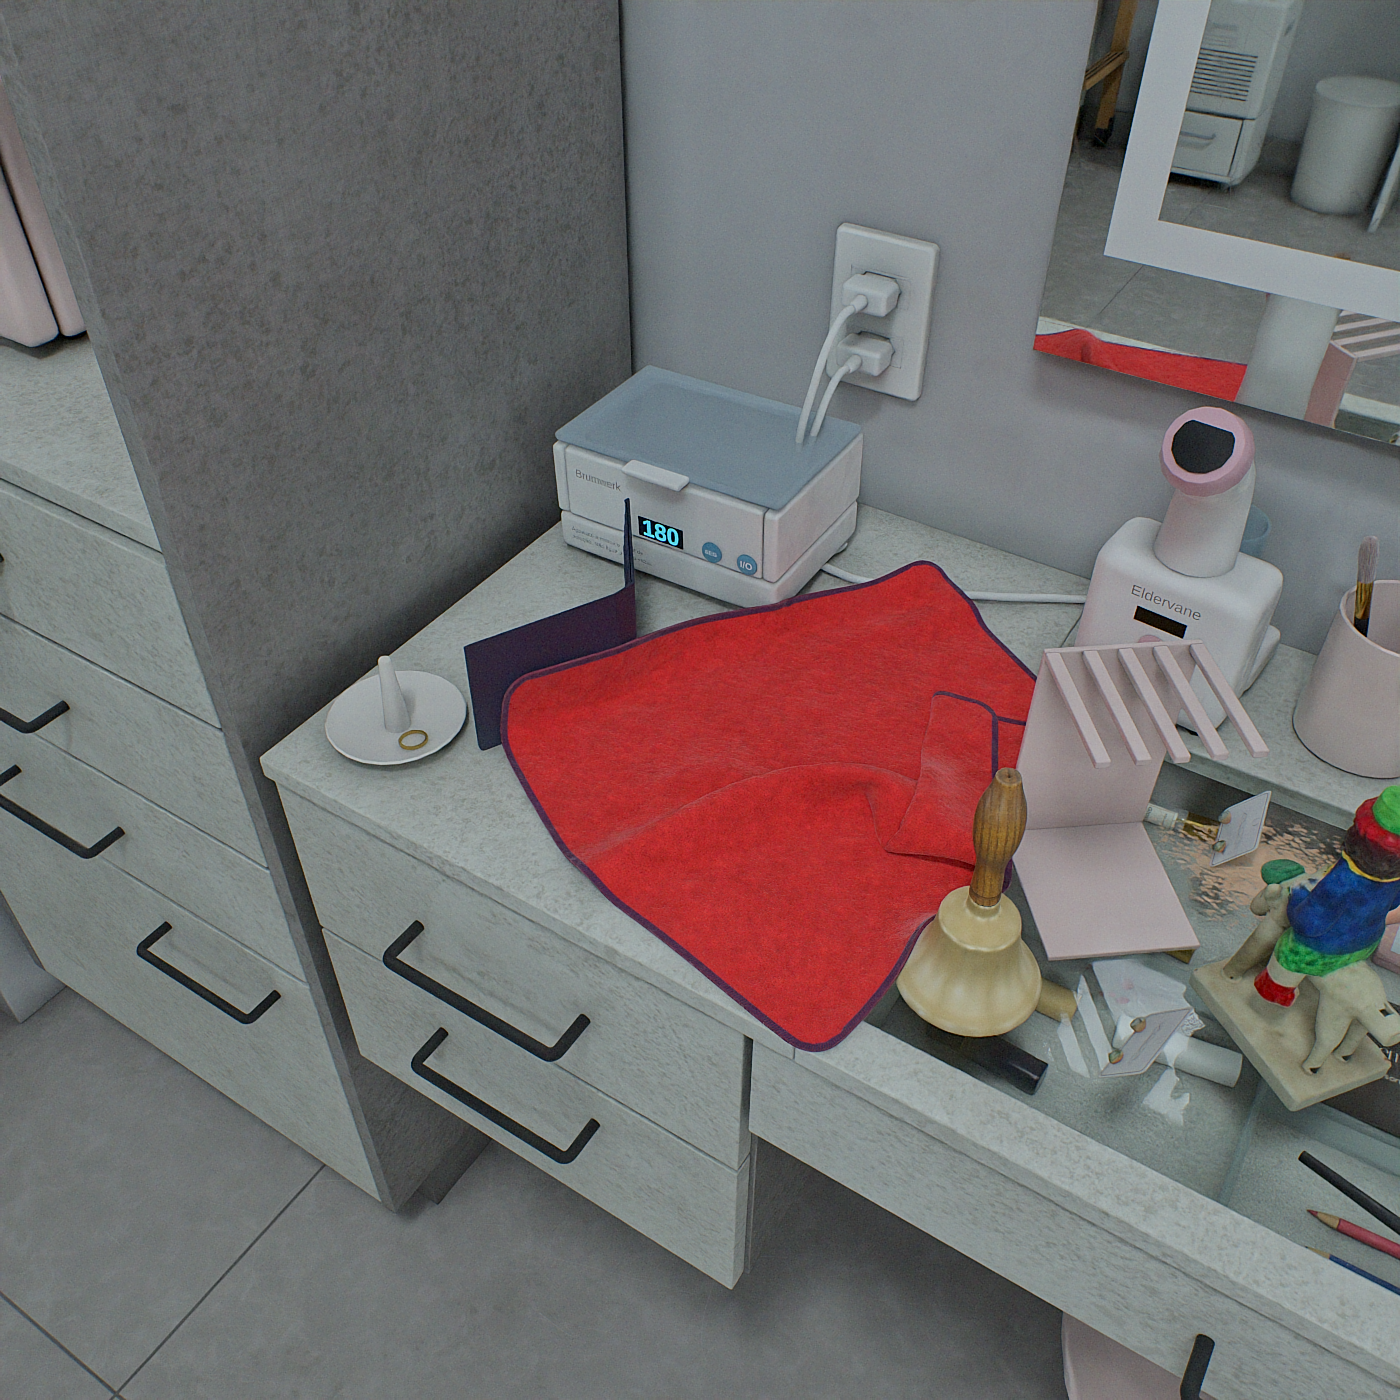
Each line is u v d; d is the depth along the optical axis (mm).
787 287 1002
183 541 761
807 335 1018
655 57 951
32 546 867
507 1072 942
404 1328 1318
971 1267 1365
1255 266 772
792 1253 1376
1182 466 721
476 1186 1432
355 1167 1298
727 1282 943
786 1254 1375
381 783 837
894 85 866
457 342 905
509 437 997
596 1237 1389
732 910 757
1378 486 843
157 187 662
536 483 1051
